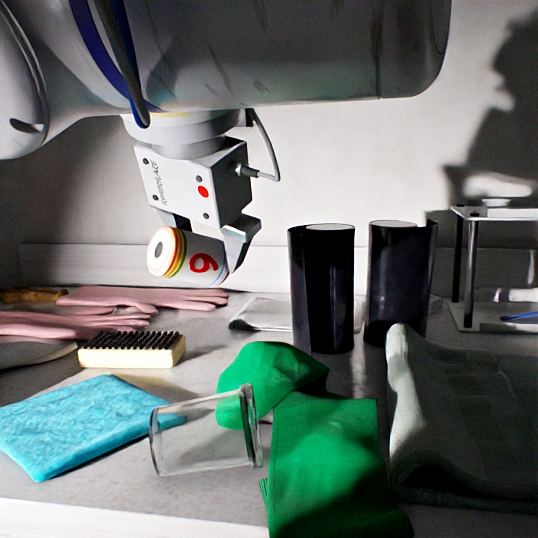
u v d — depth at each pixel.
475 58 0.842
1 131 0.224
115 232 1.028
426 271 0.670
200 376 0.612
